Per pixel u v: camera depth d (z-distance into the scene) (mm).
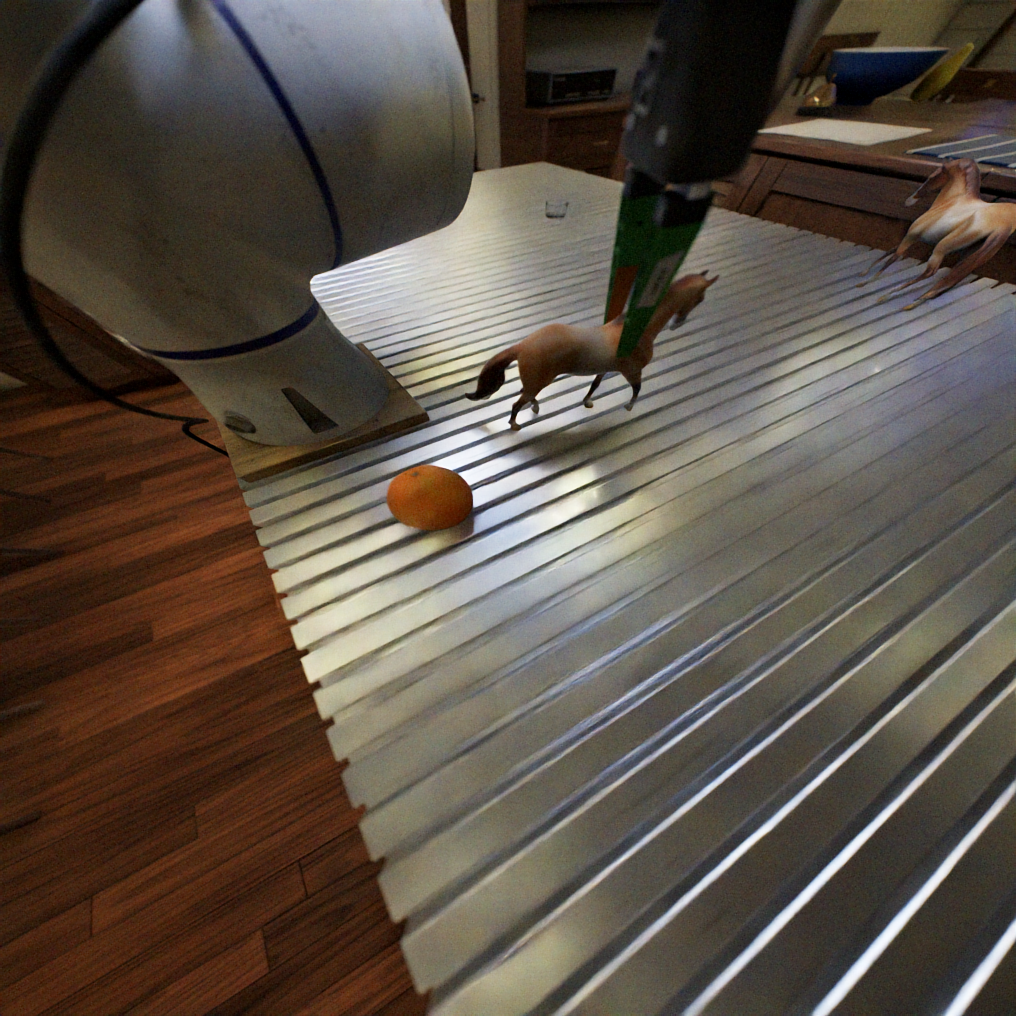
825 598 236
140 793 727
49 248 151
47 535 1113
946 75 818
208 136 150
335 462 322
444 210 271
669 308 233
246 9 143
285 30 152
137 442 1359
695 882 162
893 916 154
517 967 147
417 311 489
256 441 312
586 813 175
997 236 359
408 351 437
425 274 562
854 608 232
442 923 155
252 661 874
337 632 235
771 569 250
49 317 1162
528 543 279
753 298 494
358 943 600
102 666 876
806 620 228
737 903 156
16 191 111
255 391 254
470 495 243
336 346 278
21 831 696
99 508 1172
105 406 1498
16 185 110
